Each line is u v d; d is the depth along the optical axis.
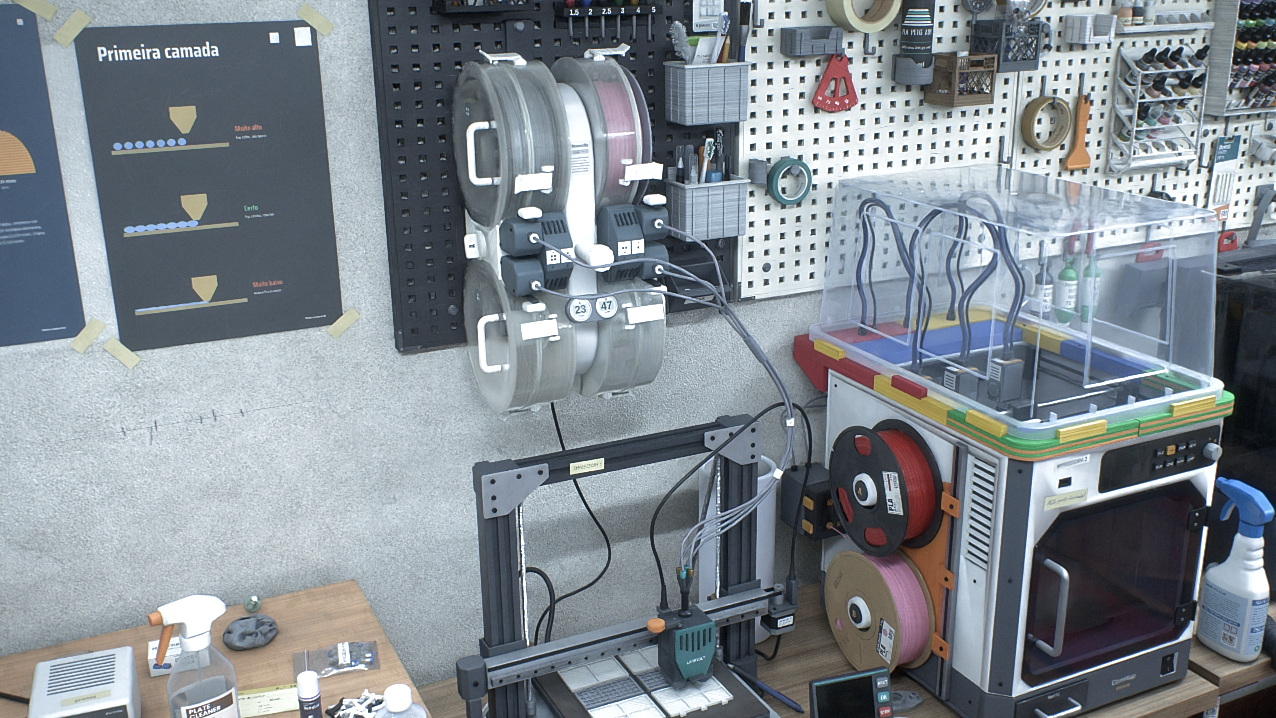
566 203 1.624
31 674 1.623
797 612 2.167
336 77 1.677
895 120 2.071
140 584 1.753
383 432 1.850
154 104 1.584
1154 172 2.368
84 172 1.573
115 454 1.688
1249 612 1.959
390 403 1.842
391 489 1.882
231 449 1.756
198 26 1.581
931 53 2.001
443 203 1.769
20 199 1.547
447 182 1.763
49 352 1.615
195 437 1.729
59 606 1.712
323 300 1.751
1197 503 1.834
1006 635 1.745
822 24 1.958
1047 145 2.202
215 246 1.666
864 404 1.955
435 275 1.794
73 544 1.697
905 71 1.998
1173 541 1.938
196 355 1.699
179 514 1.750
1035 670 1.809
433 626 1.980
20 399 1.616
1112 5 2.208
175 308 1.666
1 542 1.655
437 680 2.012
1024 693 1.779
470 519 1.956
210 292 1.680
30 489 1.652
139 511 1.724
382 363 1.819
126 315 1.641
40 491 1.659
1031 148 2.218
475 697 1.656
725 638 1.890
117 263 1.618
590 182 1.628
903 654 1.874
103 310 1.630
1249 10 2.272
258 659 1.650
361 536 1.882
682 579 1.712
